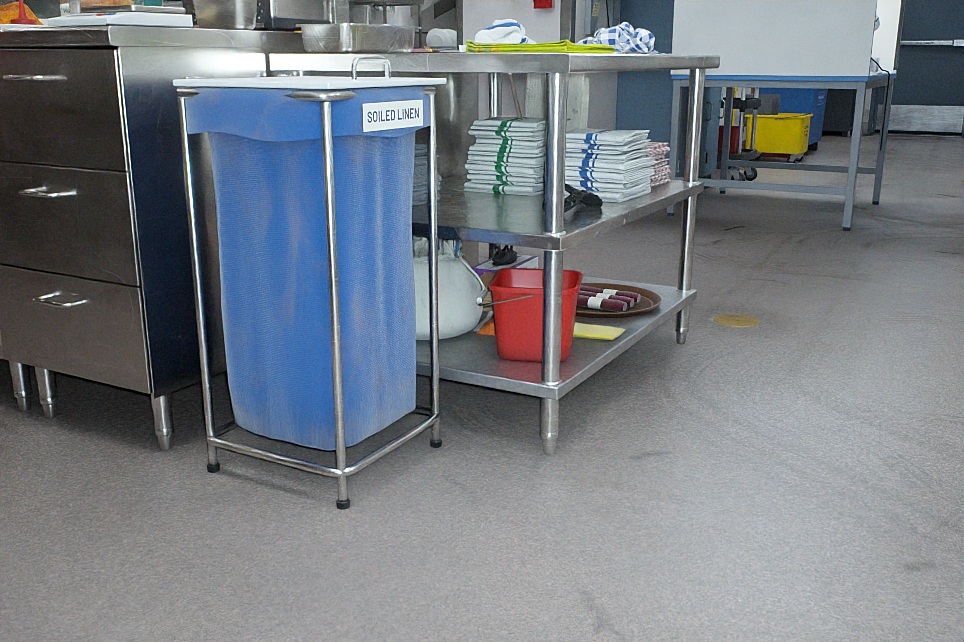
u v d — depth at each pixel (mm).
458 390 2498
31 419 2296
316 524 1780
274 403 1890
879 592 1555
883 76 5026
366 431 1915
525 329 2152
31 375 2613
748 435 2202
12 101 1992
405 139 1887
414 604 1520
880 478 1977
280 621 1474
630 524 1781
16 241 2100
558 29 5011
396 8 9490
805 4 4628
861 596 1544
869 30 4514
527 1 5059
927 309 3307
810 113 7827
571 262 4062
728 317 3195
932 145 9519
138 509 1839
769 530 1759
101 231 1951
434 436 2127
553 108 1881
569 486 1939
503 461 2059
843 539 1726
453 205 2337
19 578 1595
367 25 2142
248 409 1935
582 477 1981
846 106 10477
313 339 1809
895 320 3168
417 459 2069
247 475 1989
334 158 1713
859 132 4658
